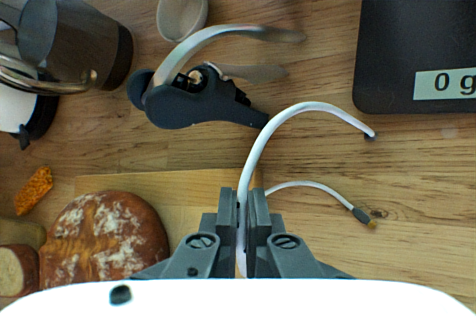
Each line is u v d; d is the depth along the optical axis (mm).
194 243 99
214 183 388
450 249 276
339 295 67
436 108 272
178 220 415
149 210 401
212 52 430
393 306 64
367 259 310
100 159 544
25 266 542
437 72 273
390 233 301
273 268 94
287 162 361
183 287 68
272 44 382
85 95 579
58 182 607
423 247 286
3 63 567
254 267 113
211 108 294
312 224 341
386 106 293
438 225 281
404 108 285
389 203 303
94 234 369
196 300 63
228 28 275
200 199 398
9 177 707
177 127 278
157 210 436
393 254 298
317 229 338
